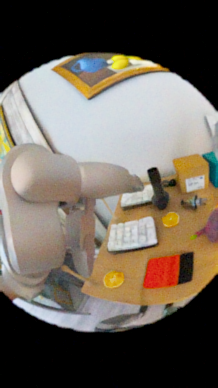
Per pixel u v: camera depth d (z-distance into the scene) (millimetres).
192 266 102
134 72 163
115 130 380
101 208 666
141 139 368
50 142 502
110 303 580
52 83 266
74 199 86
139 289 132
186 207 229
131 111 310
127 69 163
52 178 66
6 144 532
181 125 262
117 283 164
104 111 341
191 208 214
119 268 201
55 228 65
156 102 248
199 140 255
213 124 141
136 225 260
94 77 227
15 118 397
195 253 122
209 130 192
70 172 79
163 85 175
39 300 681
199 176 213
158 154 377
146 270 164
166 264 143
